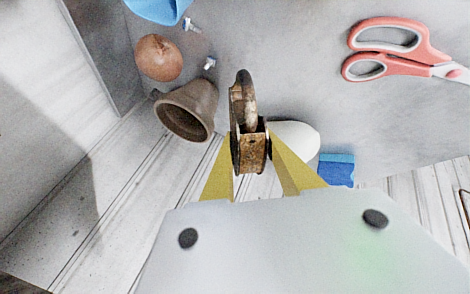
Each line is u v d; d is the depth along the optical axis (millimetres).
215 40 274
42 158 299
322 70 250
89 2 239
